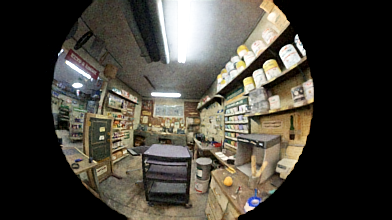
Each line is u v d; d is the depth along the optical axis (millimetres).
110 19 628
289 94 402
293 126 310
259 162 587
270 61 502
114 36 936
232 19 718
